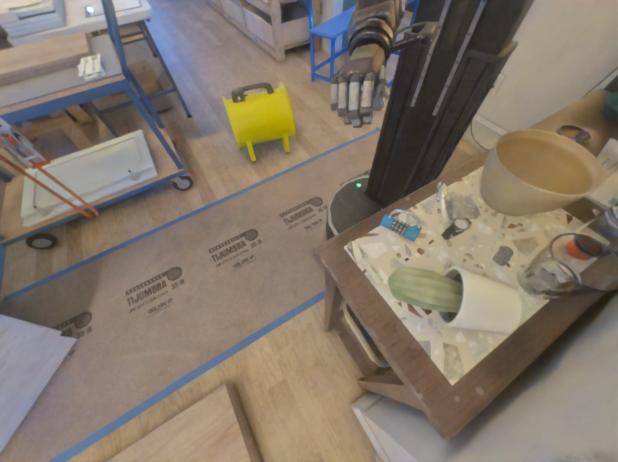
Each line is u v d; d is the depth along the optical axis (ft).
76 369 3.527
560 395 0.913
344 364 3.405
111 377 3.450
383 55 1.060
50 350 3.416
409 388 1.103
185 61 8.945
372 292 1.322
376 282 1.314
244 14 9.129
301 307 3.861
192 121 6.820
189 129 6.619
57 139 6.651
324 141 6.076
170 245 4.611
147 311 3.942
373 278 1.325
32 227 4.188
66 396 3.349
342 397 3.199
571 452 0.683
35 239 4.416
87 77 3.219
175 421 2.849
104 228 4.906
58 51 3.518
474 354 1.131
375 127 6.288
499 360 1.122
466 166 1.804
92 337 3.761
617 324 1.080
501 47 1.810
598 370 0.902
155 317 3.883
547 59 3.999
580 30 3.564
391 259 1.412
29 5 4.229
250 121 4.935
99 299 4.091
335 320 3.180
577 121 2.027
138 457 2.693
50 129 5.563
